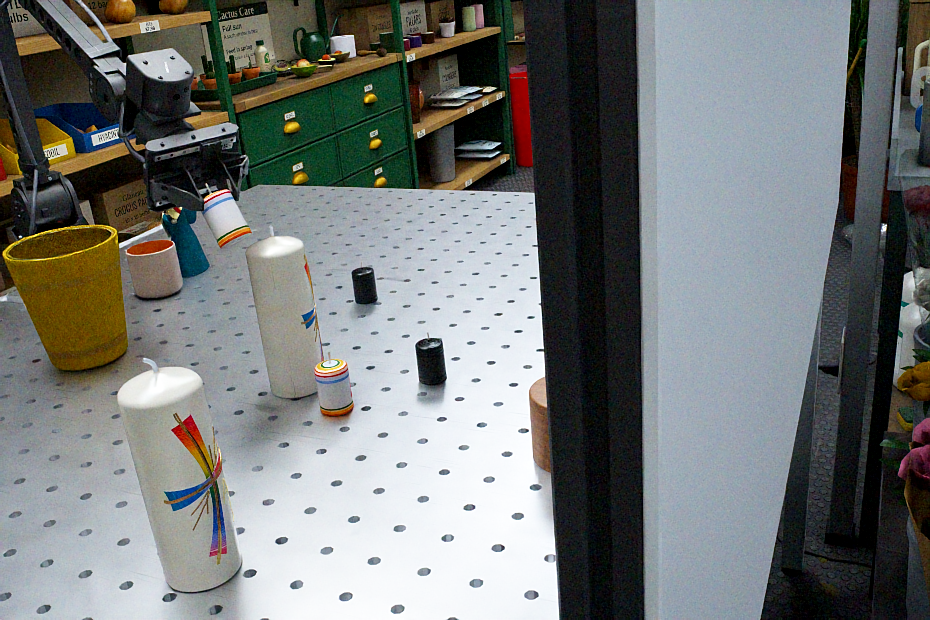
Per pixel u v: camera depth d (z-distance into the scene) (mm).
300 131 3465
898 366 2359
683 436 303
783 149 558
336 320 1345
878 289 3363
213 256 1686
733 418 428
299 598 772
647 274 250
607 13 227
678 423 292
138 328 1382
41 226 1484
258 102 3202
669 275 259
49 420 1120
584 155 251
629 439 272
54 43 2406
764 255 500
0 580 826
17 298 1532
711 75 298
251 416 1086
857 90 3912
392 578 787
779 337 642
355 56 4088
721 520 419
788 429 824
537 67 240
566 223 253
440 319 1315
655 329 255
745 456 493
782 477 803
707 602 398
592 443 286
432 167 4858
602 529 297
